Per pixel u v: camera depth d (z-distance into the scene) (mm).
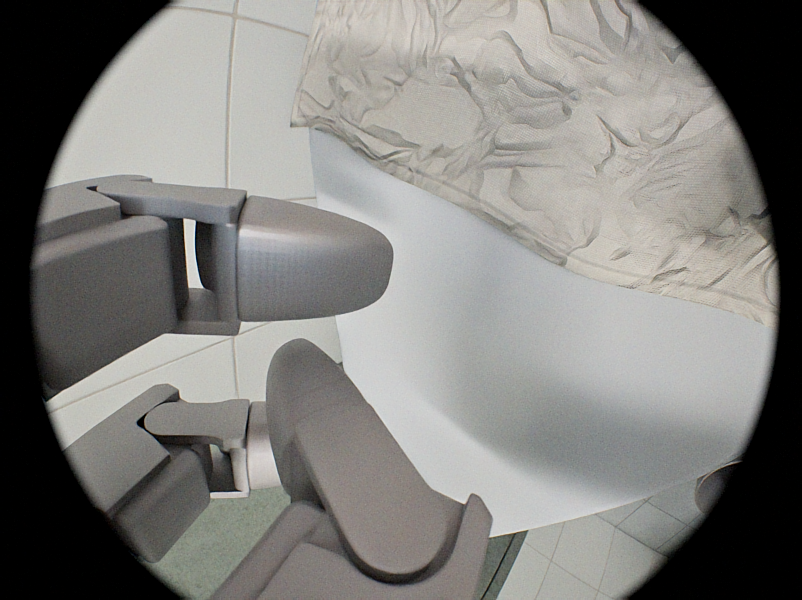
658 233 142
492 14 155
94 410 338
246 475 83
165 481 64
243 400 87
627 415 174
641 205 143
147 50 233
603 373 177
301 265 59
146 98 255
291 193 439
